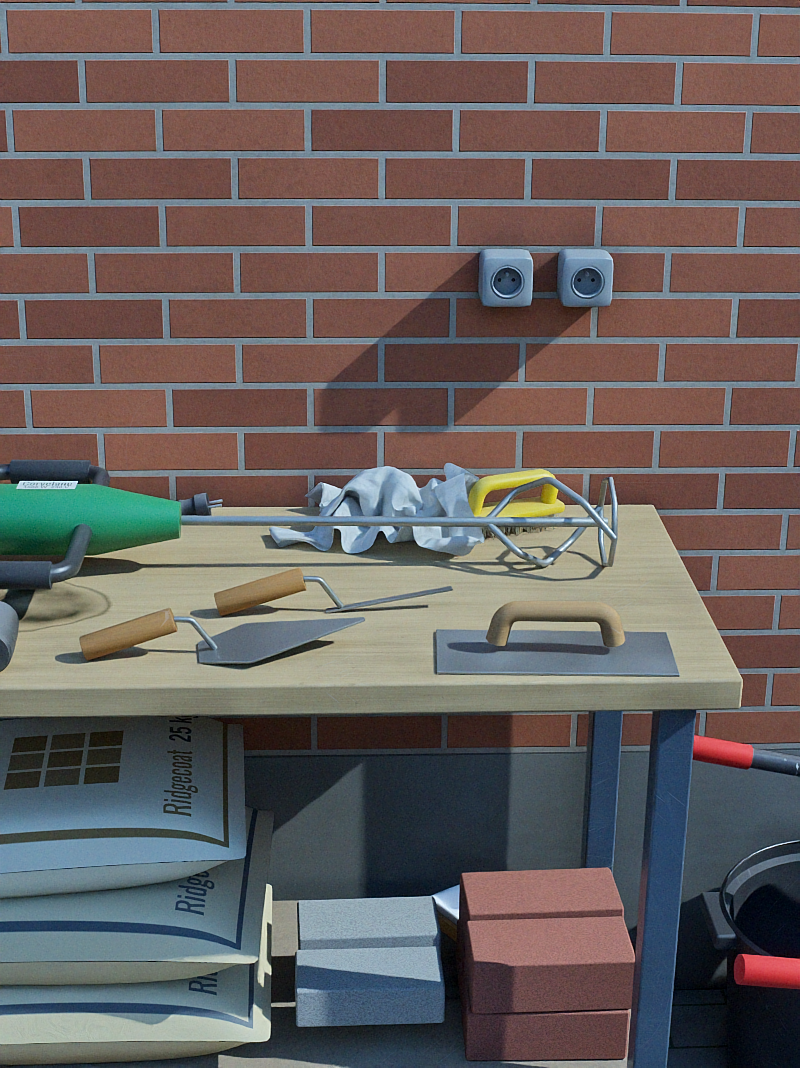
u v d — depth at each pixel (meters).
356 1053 2.374
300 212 2.385
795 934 2.784
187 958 2.234
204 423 2.488
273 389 2.474
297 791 2.709
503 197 2.390
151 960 2.236
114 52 2.298
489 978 2.305
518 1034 2.342
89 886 2.242
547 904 2.434
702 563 2.599
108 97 2.318
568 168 2.379
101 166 2.351
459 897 2.522
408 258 2.415
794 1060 2.499
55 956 2.238
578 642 2.089
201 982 2.324
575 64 2.329
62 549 2.241
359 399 2.485
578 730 2.691
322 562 2.331
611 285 2.389
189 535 2.419
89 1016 2.289
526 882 2.487
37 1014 2.285
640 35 2.319
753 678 2.672
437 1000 2.324
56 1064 2.343
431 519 2.283
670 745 2.090
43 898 2.260
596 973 2.312
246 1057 2.363
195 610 2.178
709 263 2.435
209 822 2.240
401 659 2.049
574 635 2.108
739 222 2.416
